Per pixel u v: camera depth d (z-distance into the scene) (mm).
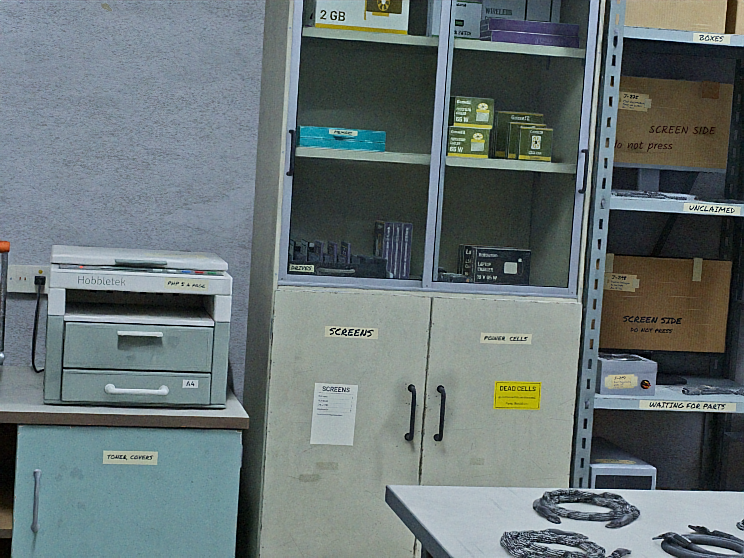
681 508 2255
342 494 3711
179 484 3459
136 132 3979
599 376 3879
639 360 3916
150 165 3995
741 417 4406
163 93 3983
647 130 4079
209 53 3996
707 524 2166
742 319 4376
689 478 4393
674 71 4258
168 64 3978
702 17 3898
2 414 3353
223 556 3496
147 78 3970
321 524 3708
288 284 3650
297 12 3611
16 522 3394
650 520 2167
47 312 3635
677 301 4152
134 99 3969
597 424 4319
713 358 4357
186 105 3998
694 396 3947
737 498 2349
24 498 3392
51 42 3913
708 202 3891
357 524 3726
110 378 3458
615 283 4110
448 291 3731
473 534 2021
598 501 2229
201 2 3978
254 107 4034
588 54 3748
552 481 3817
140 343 3463
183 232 4030
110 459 3421
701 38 3787
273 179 3709
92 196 3973
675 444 4373
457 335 3729
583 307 3820
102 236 3988
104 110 3957
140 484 3441
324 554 3717
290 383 3657
